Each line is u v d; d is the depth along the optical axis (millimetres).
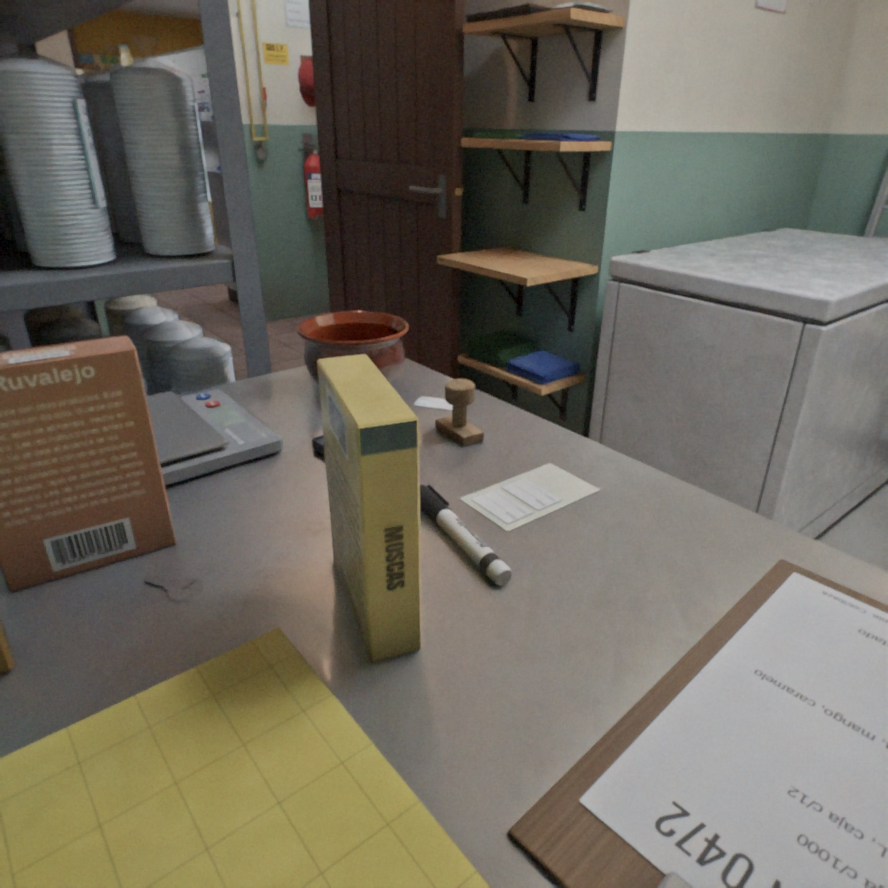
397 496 362
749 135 2405
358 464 347
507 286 2477
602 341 2042
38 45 2137
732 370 1730
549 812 316
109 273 781
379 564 377
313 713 368
